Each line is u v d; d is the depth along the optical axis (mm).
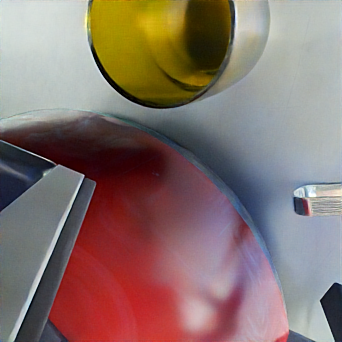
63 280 156
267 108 289
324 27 263
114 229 188
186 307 187
